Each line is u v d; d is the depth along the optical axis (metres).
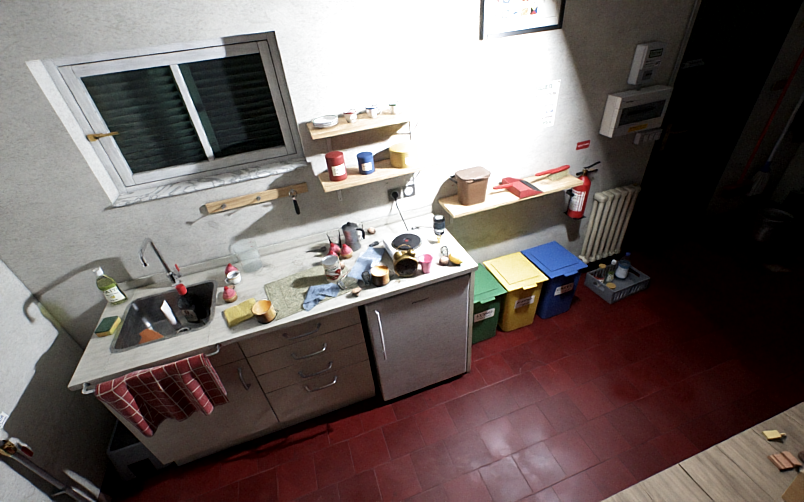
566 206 2.635
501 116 2.073
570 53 2.003
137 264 1.851
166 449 1.833
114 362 1.499
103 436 1.979
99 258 1.775
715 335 2.412
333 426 2.134
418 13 1.654
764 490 1.029
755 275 2.827
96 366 1.490
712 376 2.178
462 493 1.794
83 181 1.581
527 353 2.428
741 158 3.000
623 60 2.136
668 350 2.350
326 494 1.844
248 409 1.871
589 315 2.647
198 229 1.856
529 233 2.660
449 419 2.106
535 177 2.356
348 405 2.233
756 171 3.167
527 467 1.863
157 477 1.986
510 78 1.967
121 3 1.323
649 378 2.203
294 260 1.977
